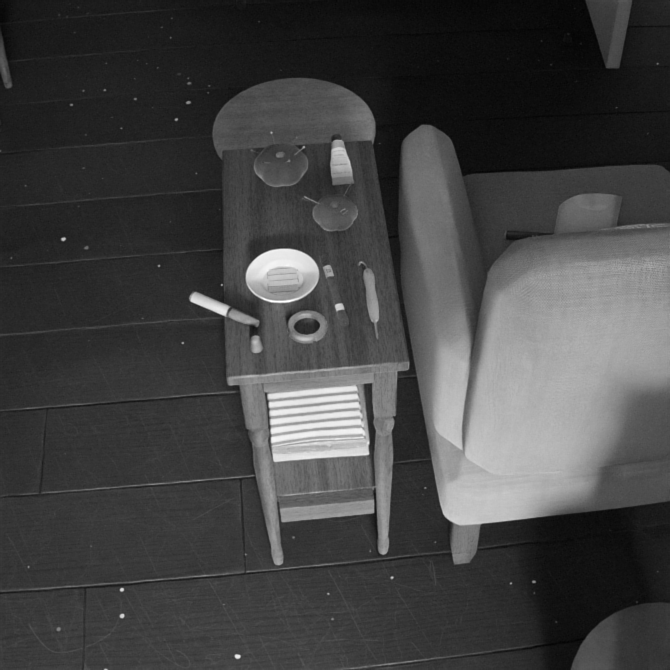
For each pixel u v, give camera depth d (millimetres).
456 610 1912
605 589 1960
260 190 1748
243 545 1971
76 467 2054
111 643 1813
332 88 2160
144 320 2322
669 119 2934
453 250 1684
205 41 3046
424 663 1838
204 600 1887
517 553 2001
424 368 1788
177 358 2258
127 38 3039
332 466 1869
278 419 1867
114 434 2114
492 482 1738
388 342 1549
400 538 2006
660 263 1334
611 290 1327
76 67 2932
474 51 3089
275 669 1809
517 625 1900
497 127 2854
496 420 1559
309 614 1886
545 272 1311
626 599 1948
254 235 1677
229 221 1695
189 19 3120
